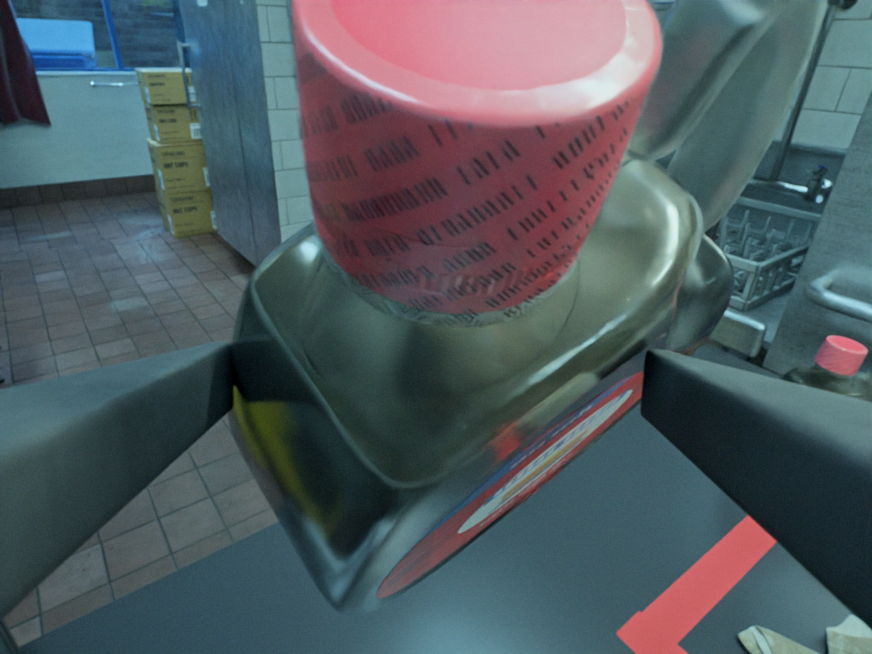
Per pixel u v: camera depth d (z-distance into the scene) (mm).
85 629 440
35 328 2644
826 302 799
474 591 481
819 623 466
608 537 538
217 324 2740
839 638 445
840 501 53
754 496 67
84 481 60
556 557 515
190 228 3847
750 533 549
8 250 3513
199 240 3804
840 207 823
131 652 425
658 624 459
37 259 3399
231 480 1800
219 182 3147
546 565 507
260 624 448
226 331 2680
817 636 456
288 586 479
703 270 150
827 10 1294
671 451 655
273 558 504
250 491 1760
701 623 462
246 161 2682
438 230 51
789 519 60
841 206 821
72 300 2920
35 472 53
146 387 73
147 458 73
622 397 144
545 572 500
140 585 1455
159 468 77
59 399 63
